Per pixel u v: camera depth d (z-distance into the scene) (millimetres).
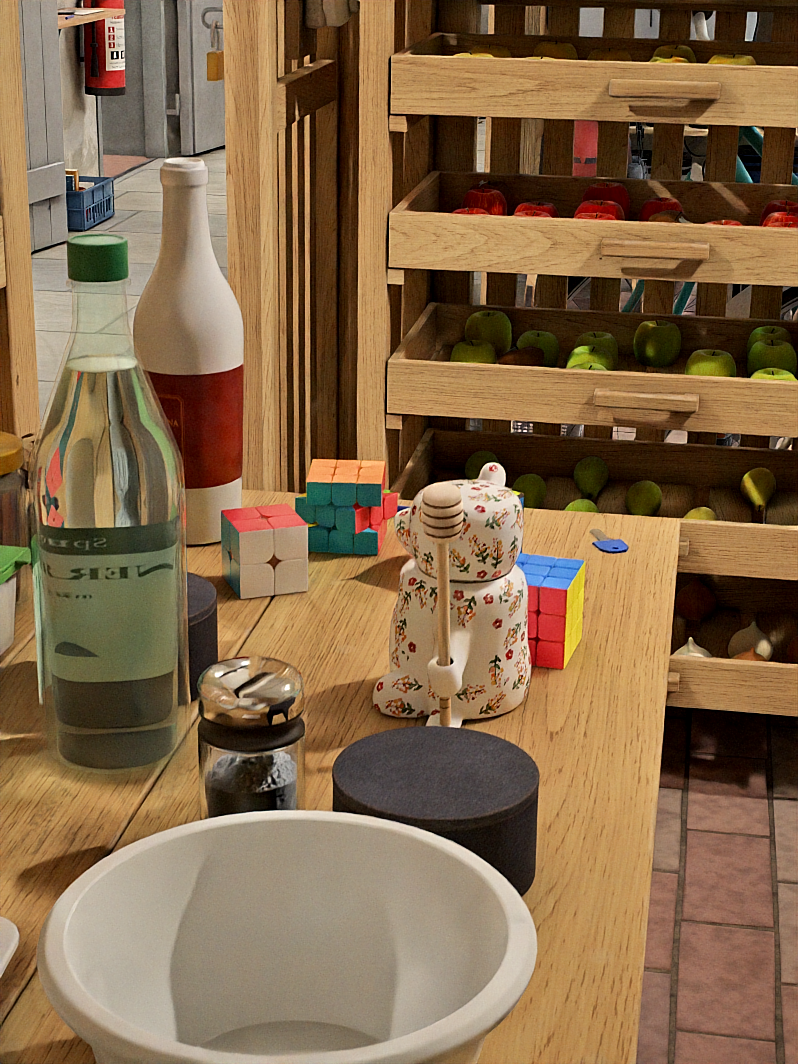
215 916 828
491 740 972
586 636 1257
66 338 5375
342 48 2860
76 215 6910
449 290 2956
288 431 2826
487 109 2443
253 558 1303
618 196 2752
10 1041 815
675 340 2813
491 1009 697
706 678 2654
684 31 2796
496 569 1110
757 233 2438
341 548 1399
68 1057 805
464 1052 714
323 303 2987
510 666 1128
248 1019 825
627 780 1058
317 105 2743
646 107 2409
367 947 832
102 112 8727
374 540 1394
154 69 8577
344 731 1113
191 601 1150
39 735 1102
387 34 2437
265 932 837
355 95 2880
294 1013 829
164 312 1352
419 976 816
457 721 1116
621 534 1452
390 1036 813
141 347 1369
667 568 1382
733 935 2403
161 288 1356
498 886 779
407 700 1125
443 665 1089
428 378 2576
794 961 2347
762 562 2584
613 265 2483
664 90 2369
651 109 2409
